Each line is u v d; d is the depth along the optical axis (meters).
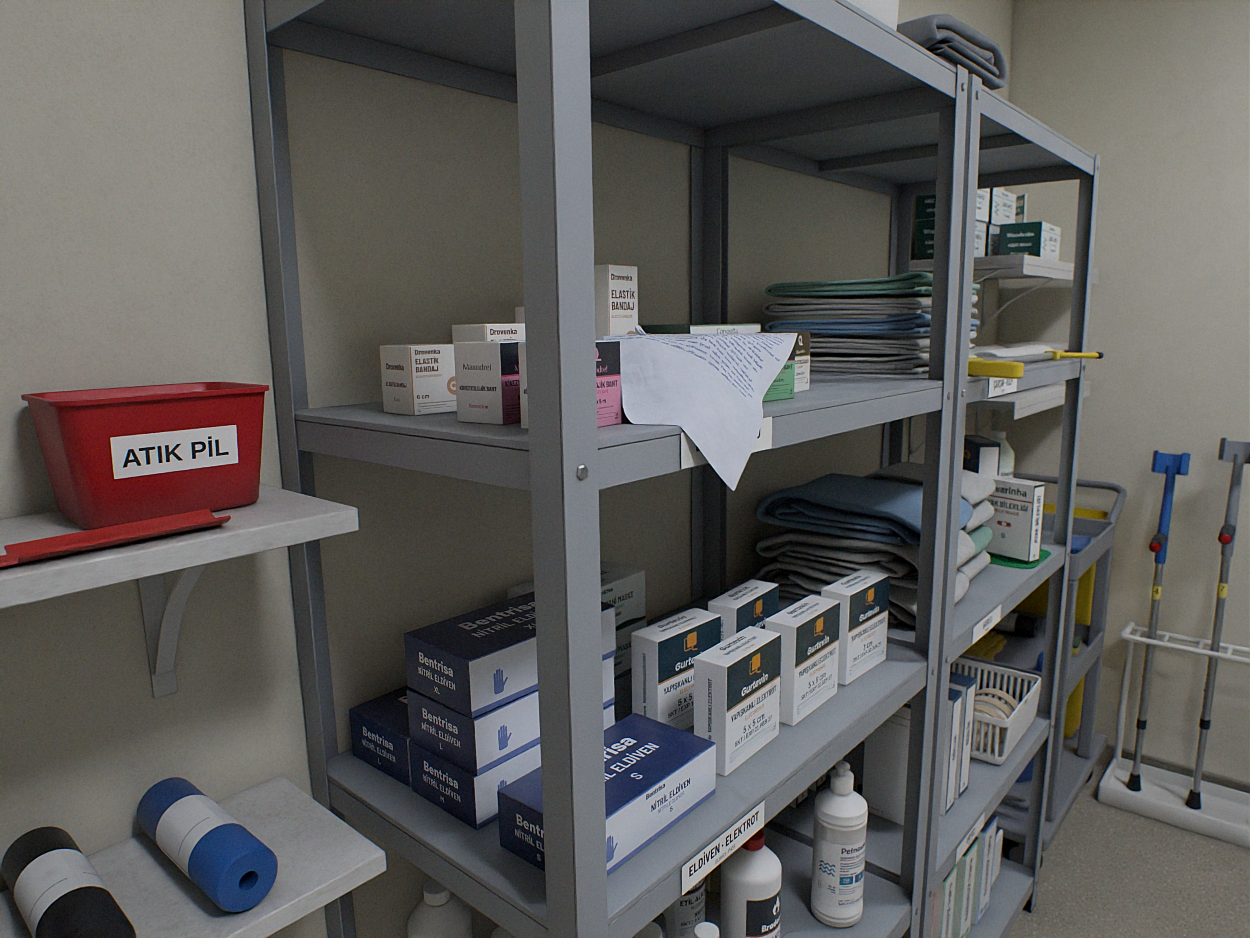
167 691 0.845
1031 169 1.812
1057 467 2.642
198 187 0.819
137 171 0.776
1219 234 2.268
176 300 0.816
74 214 0.741
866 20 0.895
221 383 0.822
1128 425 2.490
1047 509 2.603
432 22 0.886
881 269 2.005
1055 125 2.501
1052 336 2.597
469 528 1.129
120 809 0.824
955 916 1.758
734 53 1.009
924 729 1.265
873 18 0.907
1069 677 2.063
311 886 0.758
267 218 0.856
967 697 1.584
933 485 1.238
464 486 1.115
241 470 0.744
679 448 0.721
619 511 1.362
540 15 0.563
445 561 1.104
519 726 0.874
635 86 1.147
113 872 0.776
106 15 0.740
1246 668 2.370
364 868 0.792
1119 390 2.493
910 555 1.364
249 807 0.886
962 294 1.191
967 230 1.178
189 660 0.863
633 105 1.249
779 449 1.728
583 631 0.647
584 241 0.603
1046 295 2.591
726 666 0.917
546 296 0.598
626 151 1.283
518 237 1.139
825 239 1.782
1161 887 2.089
